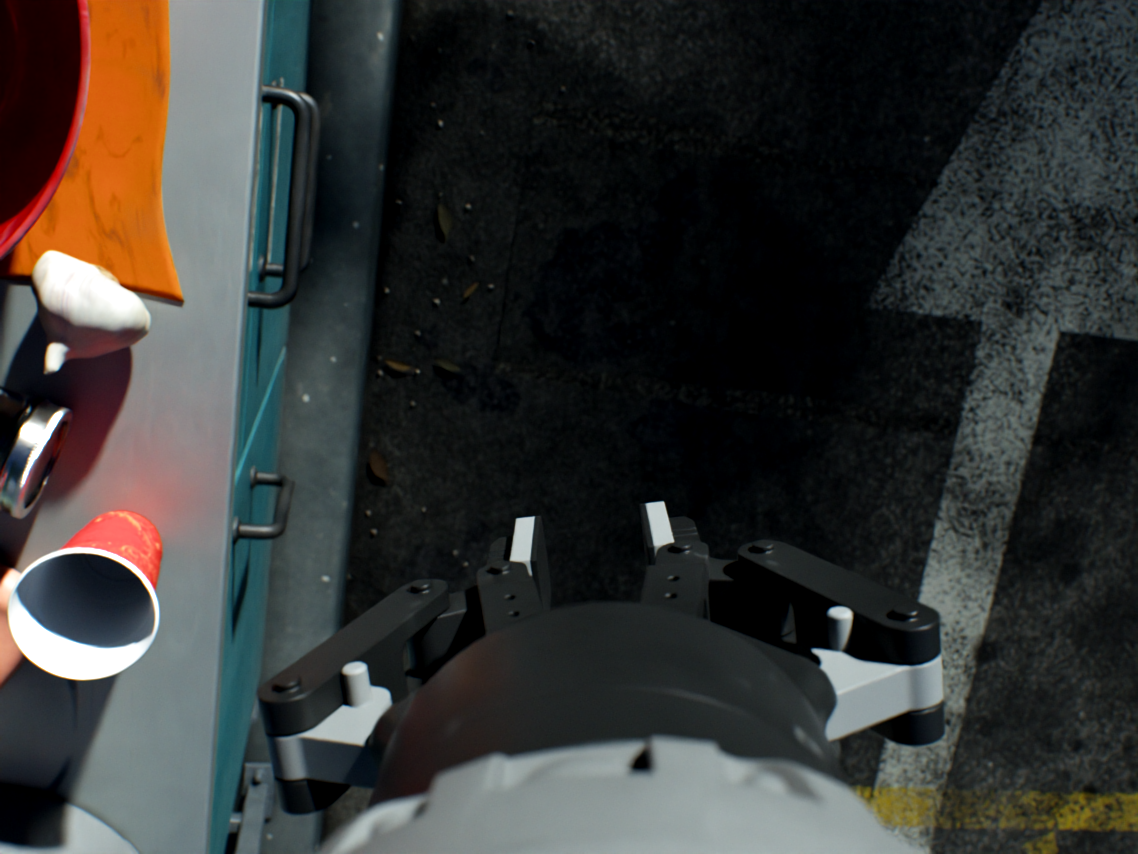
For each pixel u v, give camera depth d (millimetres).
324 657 225
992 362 1841
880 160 1718
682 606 210
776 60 1648
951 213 1759
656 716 137
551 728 135
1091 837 2154
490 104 1593
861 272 1759
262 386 1073
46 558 614
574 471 1764
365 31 1398
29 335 686
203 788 787
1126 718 2092
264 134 860
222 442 724
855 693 203
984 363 1839
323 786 215
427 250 1632
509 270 1661
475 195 1623
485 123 1599
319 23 1386
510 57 1581
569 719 136
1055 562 1971
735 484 1820
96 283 639
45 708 751
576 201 1649
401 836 99
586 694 142
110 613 696
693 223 1689
